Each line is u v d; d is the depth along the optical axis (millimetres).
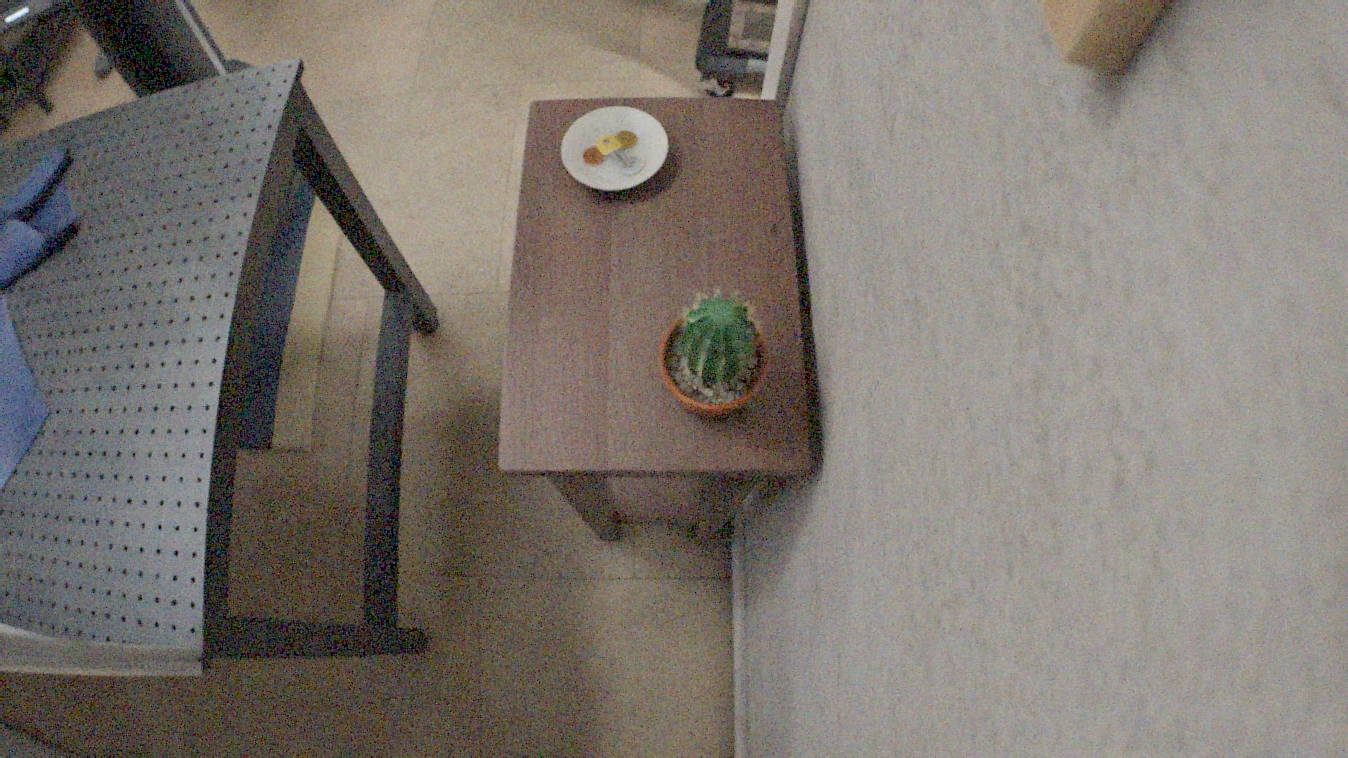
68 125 781
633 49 1808
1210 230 163
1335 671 107
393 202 1654
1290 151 125
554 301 711
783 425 679
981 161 322
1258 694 134
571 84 1767
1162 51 171
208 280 700
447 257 1610
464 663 1351
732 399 622
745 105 789
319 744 1281
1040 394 276
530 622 1381
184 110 777
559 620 1384
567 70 1782
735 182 756
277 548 1402
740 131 777
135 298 693
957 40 332
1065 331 254
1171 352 187
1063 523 254
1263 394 145
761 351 624
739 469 666
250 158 749
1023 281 288
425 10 1859
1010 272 300
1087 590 232
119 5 1039
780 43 768
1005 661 295
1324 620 114
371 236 1145
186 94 786
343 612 1370
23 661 330
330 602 1374
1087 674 225
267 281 1584
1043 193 264
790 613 850
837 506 632
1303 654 120
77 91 1822
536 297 712
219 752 1255
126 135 768
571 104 784
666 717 1332
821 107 657
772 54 827
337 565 1398
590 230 735
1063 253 252
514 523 1438
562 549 1426
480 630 1372
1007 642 295
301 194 1654
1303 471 128
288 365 1519
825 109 642
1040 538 272
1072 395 250
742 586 1305
